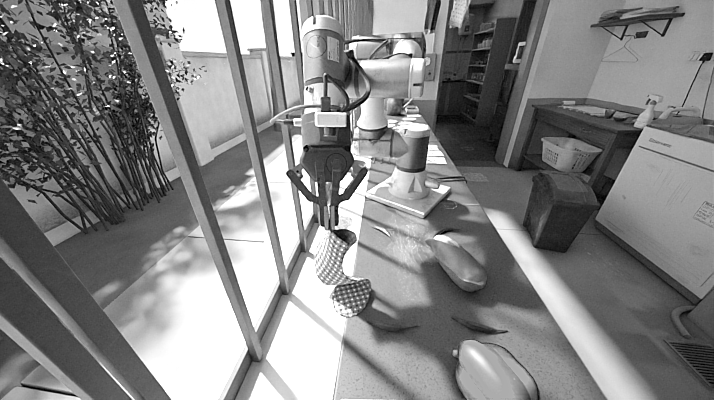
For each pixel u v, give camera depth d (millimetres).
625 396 1022
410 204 704
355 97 448
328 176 364
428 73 2739
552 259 1723
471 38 5940
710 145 1319
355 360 354
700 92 1731
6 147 1715
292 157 450
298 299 449
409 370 341
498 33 4347
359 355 360
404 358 355
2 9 1743
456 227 627
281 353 366
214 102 4310
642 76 2126
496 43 4418
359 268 512
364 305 430
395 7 2564
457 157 3567
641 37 2130
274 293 424
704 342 1202
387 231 606
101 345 148
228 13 254
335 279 421
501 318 405
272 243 398
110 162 2534
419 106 2986
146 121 2734
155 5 6590
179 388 330
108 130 2667
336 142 341
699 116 1731
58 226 2283
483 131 4792
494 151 3748
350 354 362
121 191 2824
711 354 1152
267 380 335
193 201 227
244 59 5171
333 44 343
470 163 3348
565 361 345
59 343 129
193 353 370
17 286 113
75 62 2362
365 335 386
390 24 2639
